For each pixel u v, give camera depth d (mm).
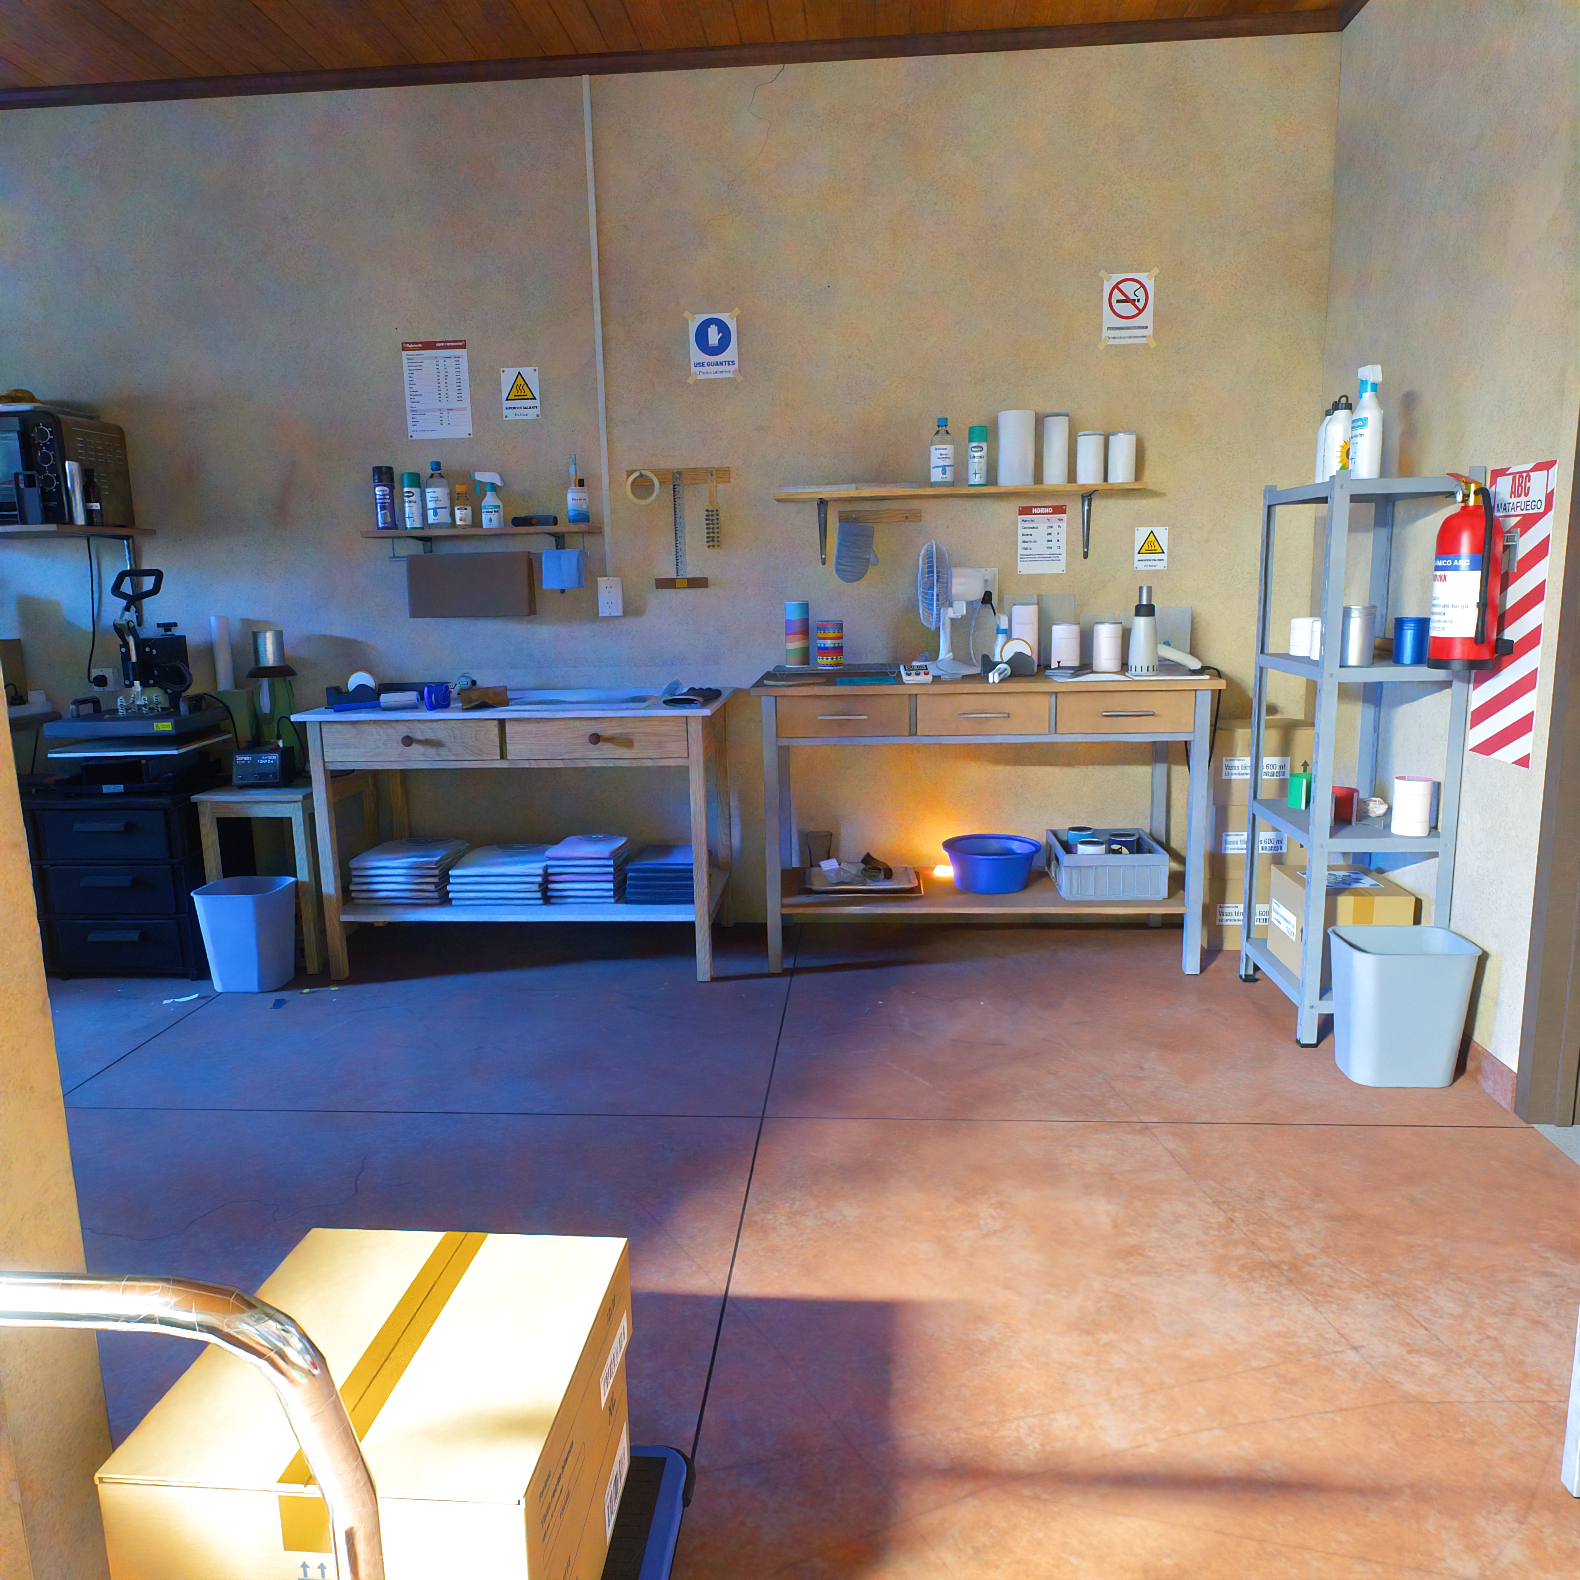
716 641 3866
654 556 3832
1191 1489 1526
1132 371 3617
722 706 3803
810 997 3311
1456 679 2707
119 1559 1003
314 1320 1187
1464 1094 2621
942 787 3895
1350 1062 2694
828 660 3609
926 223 3586
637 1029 3109
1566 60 2311
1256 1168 2325
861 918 3998
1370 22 3216
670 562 3831
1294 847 3555
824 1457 1596
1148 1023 3067
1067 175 3532
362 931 4034
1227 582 3707
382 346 3779
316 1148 2499
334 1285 1246
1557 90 2342
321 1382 563
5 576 4014
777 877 3455
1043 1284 1967
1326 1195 2220
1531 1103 2469
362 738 3398
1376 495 3115
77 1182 2381
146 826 3471
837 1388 1729
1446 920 2808
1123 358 3612
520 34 3417
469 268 3715
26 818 3496
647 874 3532
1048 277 3587
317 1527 978
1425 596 2925
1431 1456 1572
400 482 3852
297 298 3772
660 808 3982
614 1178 2346
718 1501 1525
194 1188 2346
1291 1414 1655
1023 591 3761
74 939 3555
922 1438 1626
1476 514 2460
